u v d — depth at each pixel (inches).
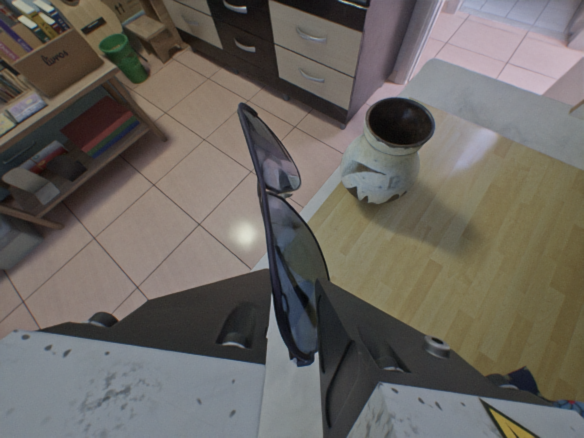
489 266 13.95
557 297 13.02
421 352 2.26
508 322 12.73
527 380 11.35
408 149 10.44
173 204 51.08
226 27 52.54
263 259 15.30
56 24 35.62
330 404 2.48
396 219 15.60
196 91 65.46
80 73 40.61
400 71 57.52
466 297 13.38
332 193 16.77
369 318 2.82
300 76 49.36
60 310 43.68
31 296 45.22
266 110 60.33
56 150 50.24
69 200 53.74
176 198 51.64
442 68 21.09
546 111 18.27
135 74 66.13
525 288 13.33
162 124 61.29
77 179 48.62
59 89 39.66
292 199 49.28
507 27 65.88
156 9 62.66
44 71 36.98
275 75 54.36
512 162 16.63
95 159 50.46
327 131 55.90
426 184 16.47
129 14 68.79
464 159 17.04
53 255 48.42
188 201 51.08
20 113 37.98
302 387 12.35
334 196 16.66
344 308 2.98
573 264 13.63
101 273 45.99
